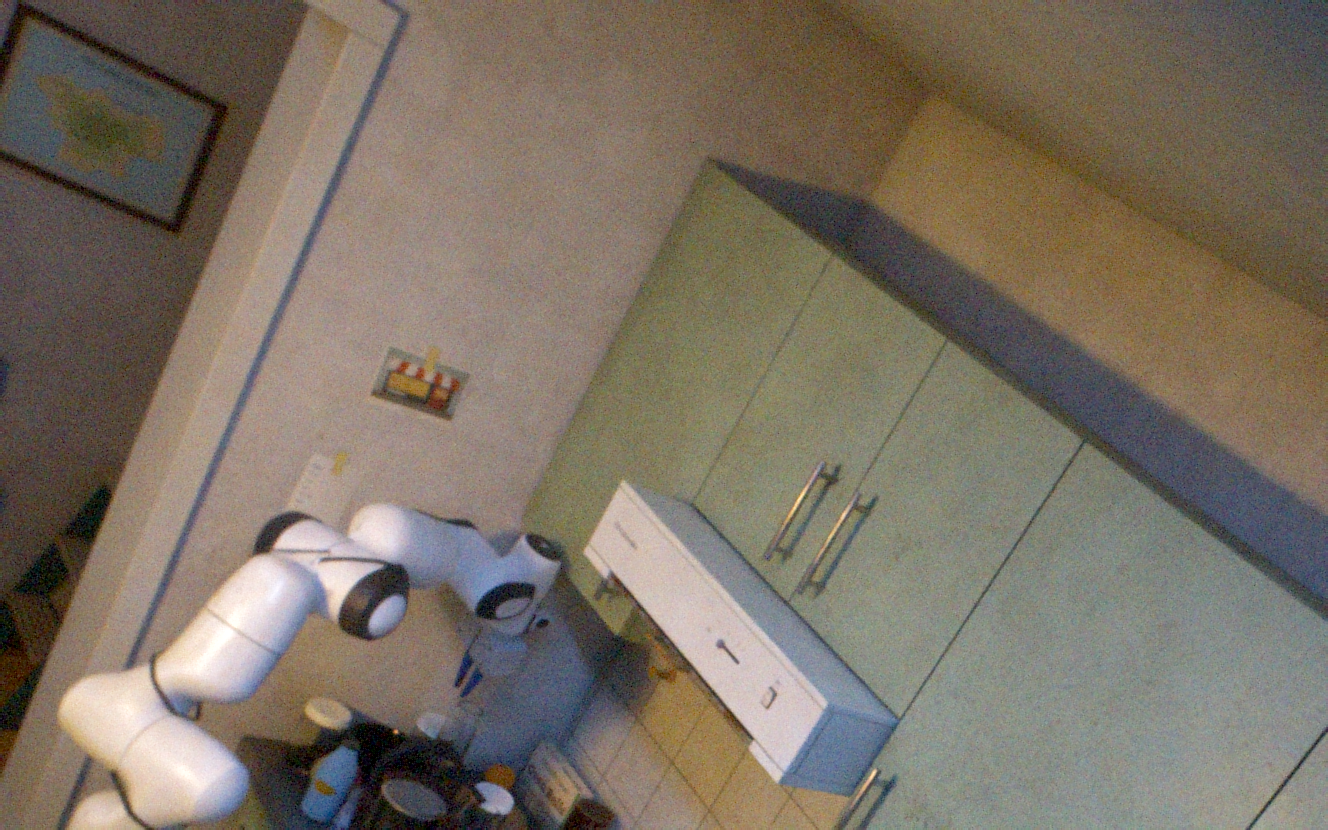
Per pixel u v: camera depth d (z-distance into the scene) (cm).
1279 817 147.8
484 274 213.8
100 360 344.8
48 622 358.5
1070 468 170.3
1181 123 128.0
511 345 223.8
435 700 260.0
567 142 208.4
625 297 230.2
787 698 177.6
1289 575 183.8
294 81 190.4
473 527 226.5
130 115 315.6
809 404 201.1
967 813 174.6
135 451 212.1
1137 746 159.9
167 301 345.2
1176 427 200.2
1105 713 163.2
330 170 190.1
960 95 216.4
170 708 175.4
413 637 248.3
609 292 228.0
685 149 220.0
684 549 193.9
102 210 324.9
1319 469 185.4
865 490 192.1
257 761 236.1
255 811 242.9
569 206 214.9
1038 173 221.8
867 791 180.5
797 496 200.6
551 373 231.1
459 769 234.4
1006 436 177.2
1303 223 134.6
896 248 240.1
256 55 323.2
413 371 216.9
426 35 188.2
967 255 229.5
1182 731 156.4
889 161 243.3
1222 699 153.7
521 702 272.5
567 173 211.4
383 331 210.3
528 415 233.6
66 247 325.4
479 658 240.1
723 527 210.2
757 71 218.8
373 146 193.1
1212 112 115.8
